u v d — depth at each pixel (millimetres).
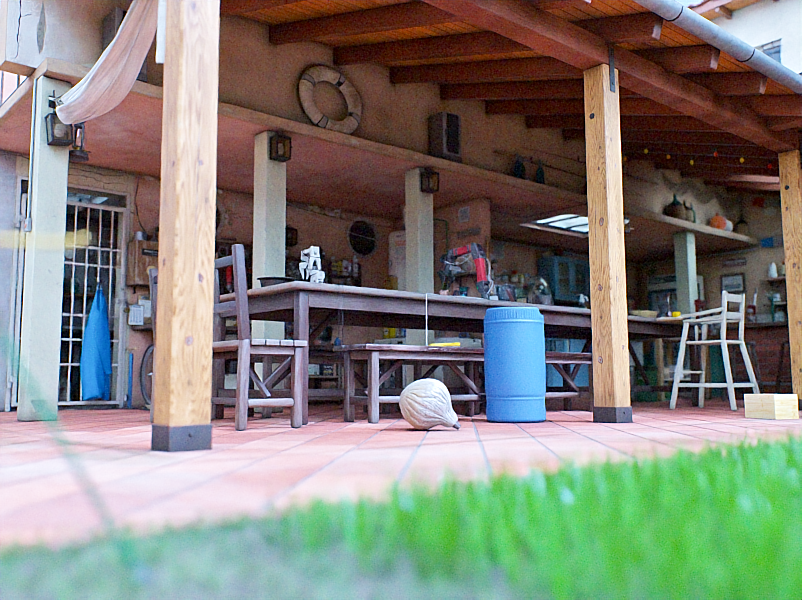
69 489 1700
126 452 2587
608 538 885
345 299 4443
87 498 1565
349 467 2102
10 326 6460
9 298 6481
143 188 7327
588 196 4496
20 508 1458
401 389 5313
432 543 883
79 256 9431
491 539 928
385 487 1701
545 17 4147
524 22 4024
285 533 1100
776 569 871
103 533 1115
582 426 3960
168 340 2640
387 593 854
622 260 4426
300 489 1674
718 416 5047
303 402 4186
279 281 4591
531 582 862
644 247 11431
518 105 7594
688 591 703
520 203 8567
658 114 6419
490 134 7966
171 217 2692
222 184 7698
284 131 6077
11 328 6464
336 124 6441
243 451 2606
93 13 5351
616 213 4428
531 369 4317
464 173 7325
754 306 10878
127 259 7140
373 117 6941
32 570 970
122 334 7066
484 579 866
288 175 7369
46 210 4906
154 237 7158
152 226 7352
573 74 5499
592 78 4533
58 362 4872
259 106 6163
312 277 4621
